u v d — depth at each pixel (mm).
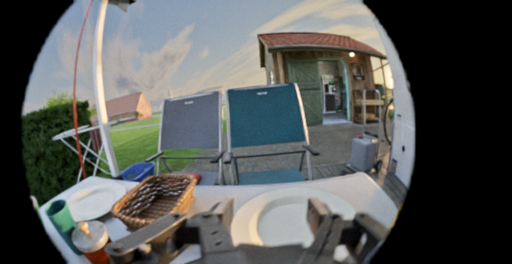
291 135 960
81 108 2296
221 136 1063
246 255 55
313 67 3963
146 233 68
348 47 2823
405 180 730
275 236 244
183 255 229
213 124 1101
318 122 4288
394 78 906
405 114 804
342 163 1795
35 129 1239
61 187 1626
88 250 143
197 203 392
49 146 1510
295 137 949
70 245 158
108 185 486
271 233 253
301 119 961
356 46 2916
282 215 295
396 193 764
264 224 281
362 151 1380
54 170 1615
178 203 292
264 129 1012
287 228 256
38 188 1111
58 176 1630
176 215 92
